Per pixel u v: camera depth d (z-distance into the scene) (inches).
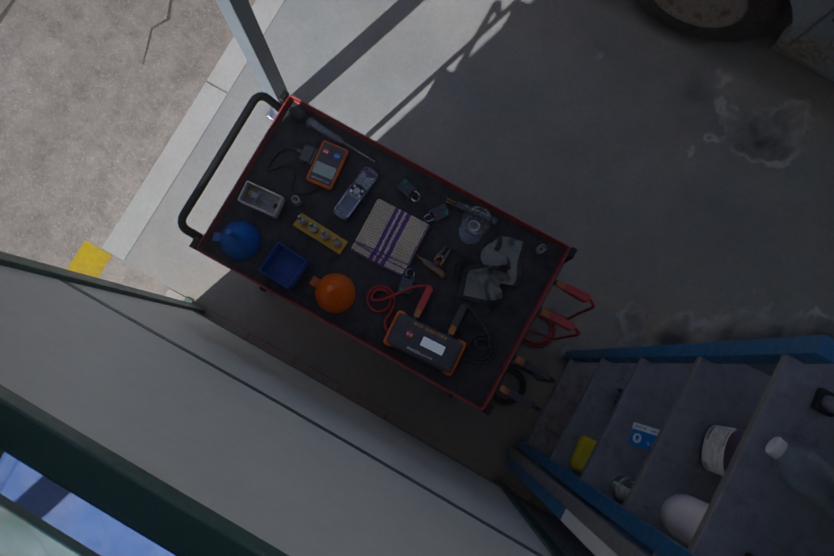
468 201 77.41
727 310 108.90
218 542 26.00
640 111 113.11
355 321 75.69
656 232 110.53
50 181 111.79
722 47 114.49
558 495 71.36
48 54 114.56
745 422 57.36
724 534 43.37
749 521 43.47
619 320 108.73
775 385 44.55
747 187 111.44
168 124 112.99
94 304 60.86
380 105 113.36
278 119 78.55
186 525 26.08
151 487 26.37
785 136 112.52
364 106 113.35
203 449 35.42
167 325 72.97
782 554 43.20
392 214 76.76
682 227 110.62
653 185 111.52
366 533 36.88
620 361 81.73
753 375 57.85
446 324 75.62
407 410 106.98
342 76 114.01
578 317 108.80
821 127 112.70
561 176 111.75
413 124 112.94
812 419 44.27
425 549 40.56
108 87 113.81
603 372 85.91
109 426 30.92
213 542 26.00
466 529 53.71
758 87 113.59
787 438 44.12
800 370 44.67
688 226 110.64
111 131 112.85
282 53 114.53
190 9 115.53
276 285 76.22
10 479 66.76
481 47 114.60
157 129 112.88
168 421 36.97
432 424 106.70
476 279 75.66
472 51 114.51
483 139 112.59
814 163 111.93
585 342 108.29
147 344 55.81
